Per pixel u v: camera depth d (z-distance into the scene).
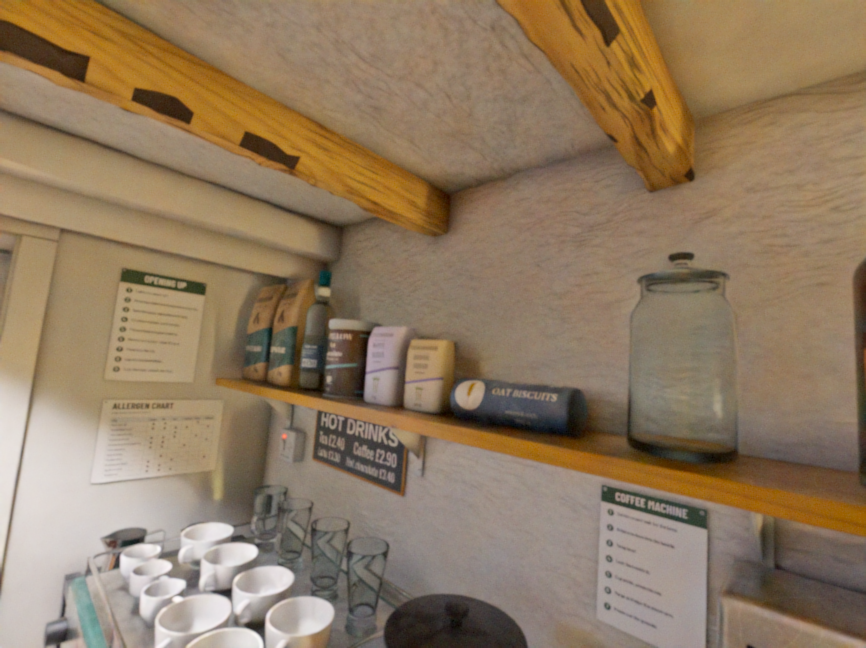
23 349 0.916
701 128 0.578
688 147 0.556
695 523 0.515
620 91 0.409
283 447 1.182
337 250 1.182
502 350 0.765
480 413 0.614
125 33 0.479
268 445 1.339
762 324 0.501
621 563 0.567
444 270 0.893
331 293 1.196
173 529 1.139
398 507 0.888
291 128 0.633
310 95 0.600
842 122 0.473
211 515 1.213
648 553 0.547
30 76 0.598
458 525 0.773
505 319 0.769
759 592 0.395
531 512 0.675
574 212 0.700
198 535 0.906
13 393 0.902
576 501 0.628
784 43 0.441
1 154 0.688
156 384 1.118
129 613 0.684
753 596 0.386
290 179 0.901
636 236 0.622
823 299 0.465
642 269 0.610
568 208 0.709
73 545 0.981
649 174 0.566
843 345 0.449
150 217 0.899
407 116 0.636
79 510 0.992
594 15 0.324
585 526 0.613
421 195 0.841
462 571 0.752
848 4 0.389
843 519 0.294
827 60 0.458
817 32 0.423
